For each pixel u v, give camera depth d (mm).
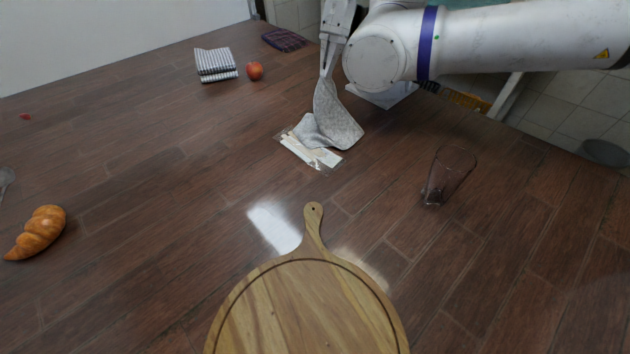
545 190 601
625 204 570
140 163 699
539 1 470
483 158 674
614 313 432
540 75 1559
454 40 519
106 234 558
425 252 511
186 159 704
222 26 1334
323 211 581
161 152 725
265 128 782
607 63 456
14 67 922
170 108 866
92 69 1070
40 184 659
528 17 464
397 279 479
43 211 547
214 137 761
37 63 956
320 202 597
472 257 502
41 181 666
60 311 459
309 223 539
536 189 604
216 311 452
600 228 534
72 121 834
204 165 687
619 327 419
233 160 696
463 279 475
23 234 512
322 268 476
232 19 1348
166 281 488
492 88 1790
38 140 776
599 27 426
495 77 1739
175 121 818
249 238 542
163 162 699
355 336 404
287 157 697
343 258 508
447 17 524
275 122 800
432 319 434
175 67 1060
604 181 613
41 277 501
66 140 772
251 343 402
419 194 604
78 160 713
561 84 1512
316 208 563
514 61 503
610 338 409
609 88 1378
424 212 571
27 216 595
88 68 1063
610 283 463
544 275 476
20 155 734
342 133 708
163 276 495
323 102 652
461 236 531
